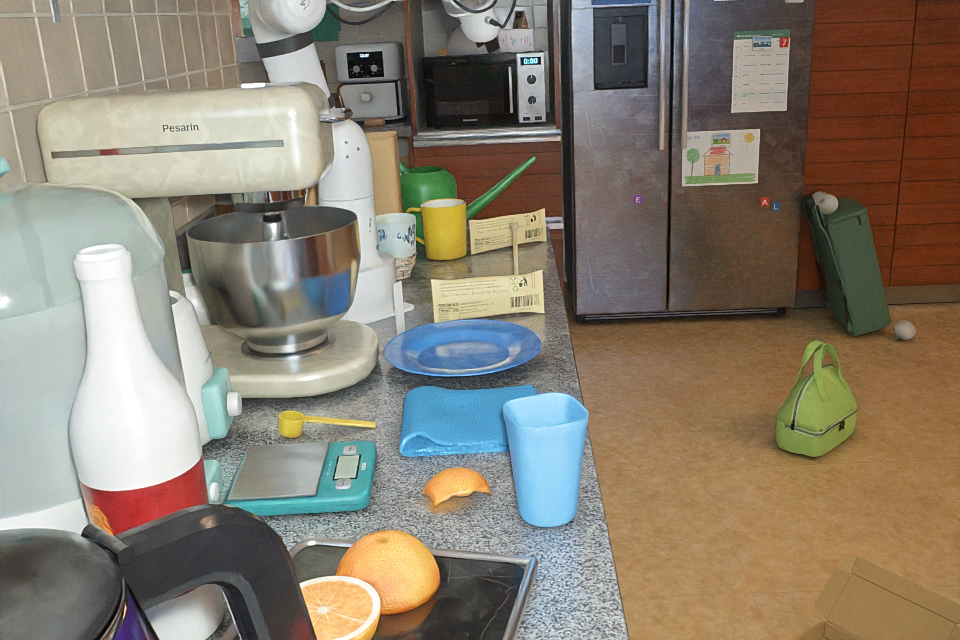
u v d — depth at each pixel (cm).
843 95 354.5
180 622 61.8
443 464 87.5
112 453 56.5
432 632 62.1
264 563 39.8
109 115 96.8
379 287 129.4
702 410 297.8
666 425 288.5
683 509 240.0
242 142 97.1
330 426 97.0
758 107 342.8
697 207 356.6
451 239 158.8
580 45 337.2
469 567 69.3
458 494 78.8
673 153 349.8
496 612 63.9
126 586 32.7
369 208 128.2
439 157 367.0
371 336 113.0
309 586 62.1
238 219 114.1
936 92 353.1
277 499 79.2
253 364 105.7
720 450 270.5
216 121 96.4
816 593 202.9
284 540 75.9
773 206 355.2
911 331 344.5
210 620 63.7
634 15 333.5
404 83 390.2
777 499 242.2
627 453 271.8
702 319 383.3
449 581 67.7
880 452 264.0
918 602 178.1
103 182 99.1
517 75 361.2
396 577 64.5
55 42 110.6
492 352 114.3
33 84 105.2
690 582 209.4
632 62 348.2
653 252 363.2
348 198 125.7
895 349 340.1
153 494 58.1
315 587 62.0
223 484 85.8
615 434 284.3
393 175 155.4
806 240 374.5
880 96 354.2
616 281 367.7
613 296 369.8
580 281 368.1
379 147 153.7
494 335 118.4
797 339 355.3
